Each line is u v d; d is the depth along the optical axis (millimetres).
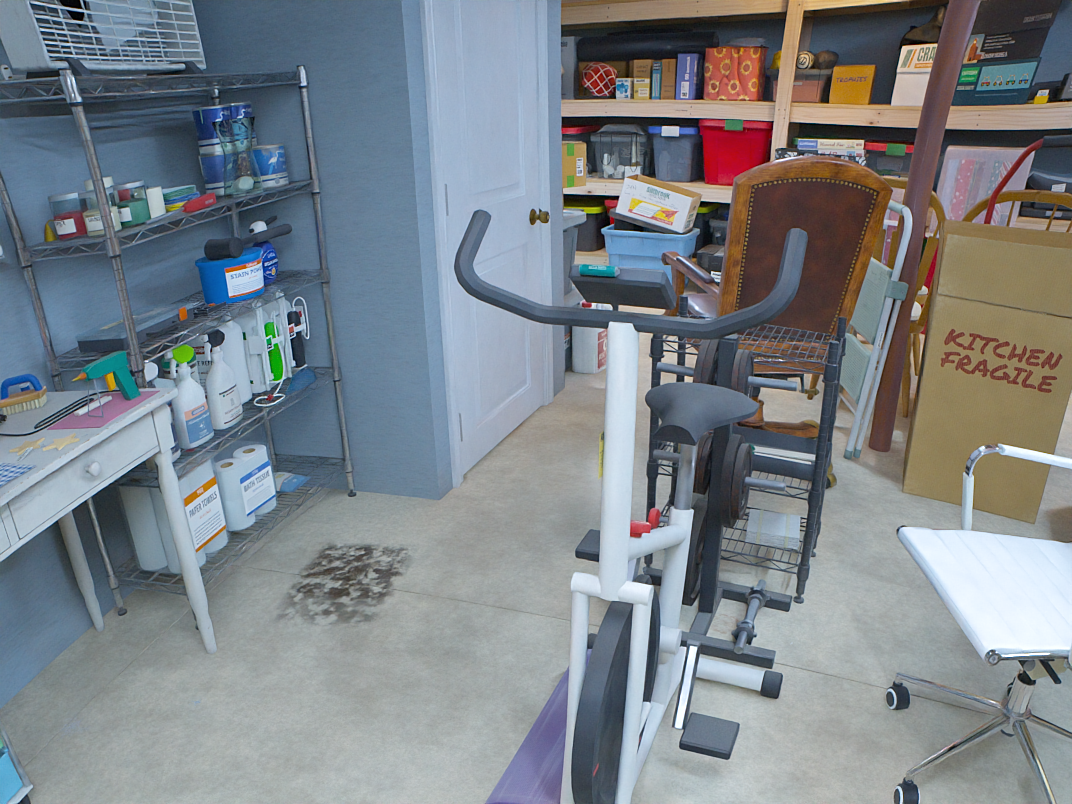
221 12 2066
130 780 2026
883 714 2101
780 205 2243
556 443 3330
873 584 2538
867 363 2971
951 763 1969
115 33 1631
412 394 2747
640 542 1433
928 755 1991
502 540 2761
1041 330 2425
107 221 1675
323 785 1987
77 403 1902
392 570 2655
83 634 2513
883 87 4714
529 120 2746
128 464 1865
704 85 4670
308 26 2017
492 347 3042
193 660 2368
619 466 1246
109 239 1699
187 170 2258
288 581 2644
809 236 2337
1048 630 1495
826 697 2153
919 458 2899
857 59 4670
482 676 2251
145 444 1891
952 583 1610
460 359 2838
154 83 1666
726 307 2559
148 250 2240
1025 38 4006
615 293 1089
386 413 2829
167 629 2499
